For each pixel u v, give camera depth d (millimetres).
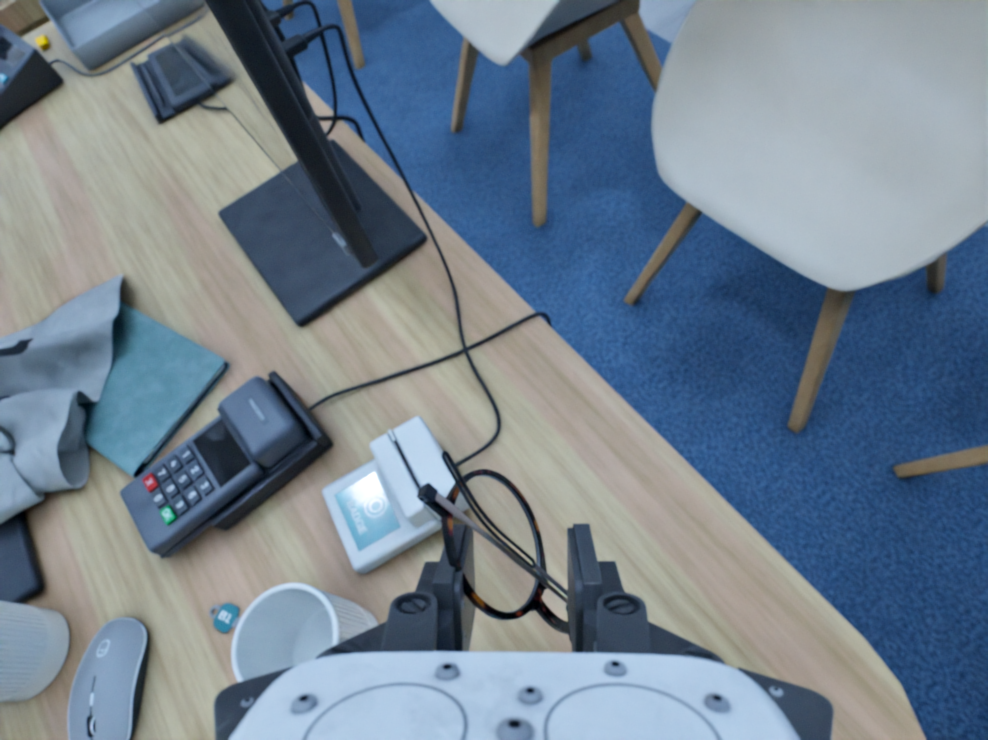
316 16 541
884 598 1127
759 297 1449
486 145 1825
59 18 1079
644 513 536
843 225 973
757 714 105
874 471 1230
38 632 538
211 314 720
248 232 751
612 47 1931
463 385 623
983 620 1087
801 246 968
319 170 385
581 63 1921
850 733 442
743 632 482
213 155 850
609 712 104
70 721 519
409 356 649
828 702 128
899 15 1049
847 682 456
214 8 292
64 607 584
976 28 982
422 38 2110
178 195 824
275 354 678
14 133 952
